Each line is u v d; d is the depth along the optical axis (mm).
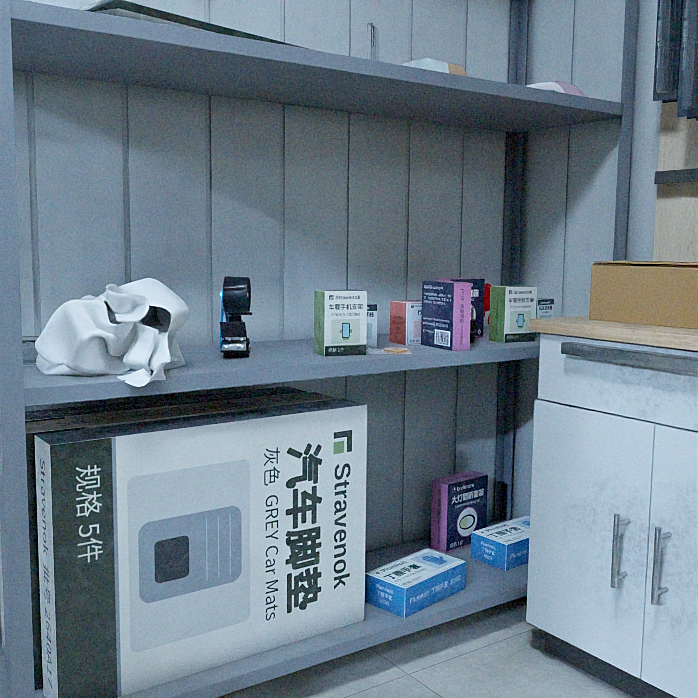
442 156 2242
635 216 2093
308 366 1594
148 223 1791
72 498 1407
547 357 1805
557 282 2313
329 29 1999
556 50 2269
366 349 1841
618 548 1637
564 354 1765
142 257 1791
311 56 1528
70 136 1679
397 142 2151
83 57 1482
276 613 1678
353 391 2152
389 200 2155
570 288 2277
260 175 1933
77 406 1704
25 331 1668
